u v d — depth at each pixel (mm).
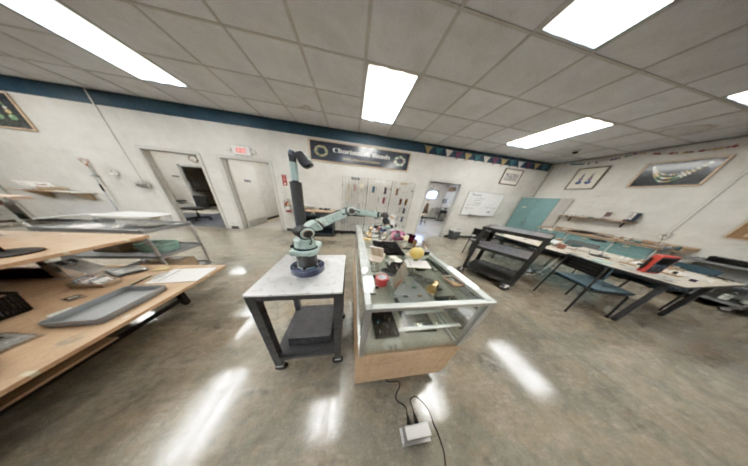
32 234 961
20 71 2045
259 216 4277
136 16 1208
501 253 1944
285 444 656
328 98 2051
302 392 829
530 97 1713
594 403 892
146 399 753
